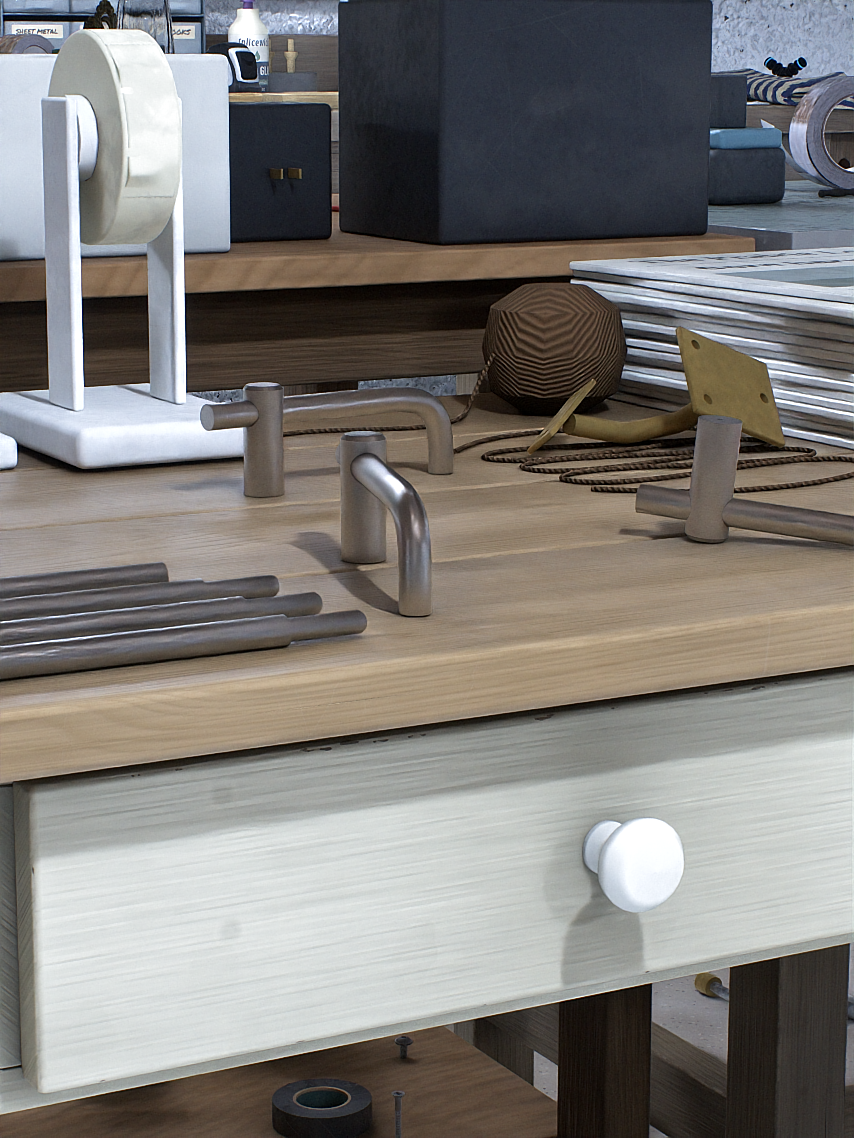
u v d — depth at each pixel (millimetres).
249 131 1596
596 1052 1776
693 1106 1994
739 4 4422
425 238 1599
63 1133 1846
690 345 1285
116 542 1059
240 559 1025
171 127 1241
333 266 1517
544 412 1427
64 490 1184
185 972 861
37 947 834
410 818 893
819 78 3721
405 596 920
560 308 1403
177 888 854
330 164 1627
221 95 1507
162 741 818
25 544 1055
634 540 1071
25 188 1460
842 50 4544
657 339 1453
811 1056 1894
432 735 892
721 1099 1959
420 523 920
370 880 890
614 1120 1778
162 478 1217
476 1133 1847
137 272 1458
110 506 1143
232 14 3976
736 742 956
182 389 1305
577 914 935
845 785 985
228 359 1549
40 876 830
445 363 1622
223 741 829
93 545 1053
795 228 1745
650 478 1209
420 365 1613
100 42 1246
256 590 941
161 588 923
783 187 2027
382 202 1644
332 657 860
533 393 1411
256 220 1608
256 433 1160
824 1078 1903
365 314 1589
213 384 1548
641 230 1651
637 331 1467
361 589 968
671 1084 2019
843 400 1313
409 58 1595
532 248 1580
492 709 877
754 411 1292
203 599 930
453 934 910
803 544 1058
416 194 1604
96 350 1508
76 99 1262
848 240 1738
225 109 1510
